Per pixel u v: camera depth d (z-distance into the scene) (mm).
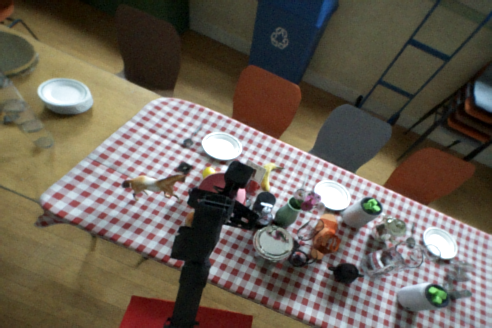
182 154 1043
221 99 2251
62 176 894
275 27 1890
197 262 407
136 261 1520
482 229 2288
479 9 1769
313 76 2557
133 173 956
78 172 897
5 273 1348
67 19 2247
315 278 941
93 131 998
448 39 1963
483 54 1965
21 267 1376
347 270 909
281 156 1148
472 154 2143
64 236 1490
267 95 1410
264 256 855
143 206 911
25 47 1060
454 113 2045
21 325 1271
